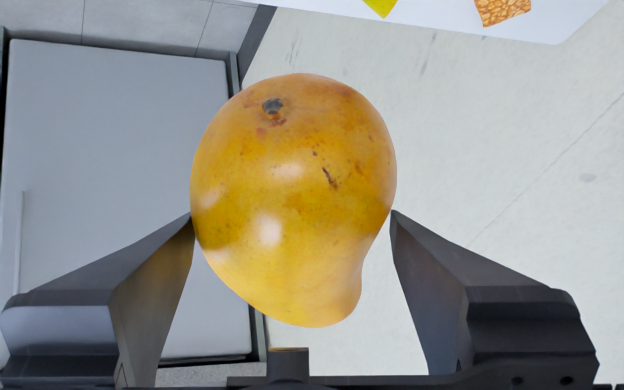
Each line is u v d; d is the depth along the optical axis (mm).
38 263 1393
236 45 1800
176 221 224
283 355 146
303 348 164
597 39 621
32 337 166
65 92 1580
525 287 163
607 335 600
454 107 839
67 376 163
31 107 1534
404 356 939
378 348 1014
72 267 1414
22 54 1582
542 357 154
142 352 189
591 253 620
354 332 1094
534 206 695
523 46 718
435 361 193
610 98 604
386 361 989
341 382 156
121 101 1622
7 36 1650
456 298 170
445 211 852
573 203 643
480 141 786
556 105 669
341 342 1142
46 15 1596
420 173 912
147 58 1700
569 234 647
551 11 604
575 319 162
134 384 184
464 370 157
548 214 675
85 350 169
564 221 654
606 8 611
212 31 1732
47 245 1415
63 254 1419
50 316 162
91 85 1612
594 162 620
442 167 861
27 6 1559
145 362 192
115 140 1573
